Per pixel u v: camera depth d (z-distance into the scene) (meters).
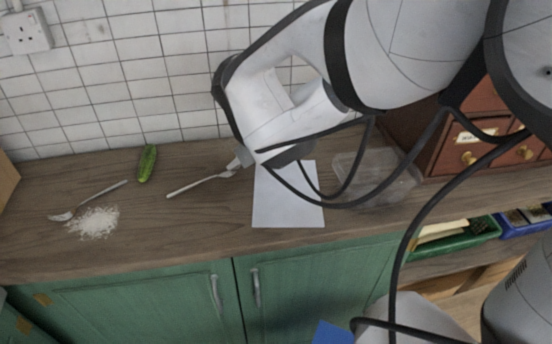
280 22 0.325
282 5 0.668
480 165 0.235
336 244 0.678
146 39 0.663
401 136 0.780
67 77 0.680
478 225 1.038
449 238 1.051
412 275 0.955
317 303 0.869
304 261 0.697
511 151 0.703
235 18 0.669
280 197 0.692
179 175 0.744
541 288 0.171
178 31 0.665
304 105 0.453
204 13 0.650
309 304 0.864
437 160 0.674
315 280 0.770
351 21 0.251
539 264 0.179
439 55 0.212
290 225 0.635
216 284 0.662
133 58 0.685
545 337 0.162
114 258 0.576
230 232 0.623
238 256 0.641
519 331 0.180
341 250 0.694
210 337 0.905
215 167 0.765
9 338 0.542
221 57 0.723
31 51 0.593
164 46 0.681
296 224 0.637
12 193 0.696
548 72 0.104
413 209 0.667
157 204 0.676
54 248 0.588
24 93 0.681
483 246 1.027
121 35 0.646
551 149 0.136
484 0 0.174
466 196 0.695
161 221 0.642
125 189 0.709
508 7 0.117
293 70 0.779
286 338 1.024
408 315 0.297
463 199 0.688
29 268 0.552
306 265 0.711
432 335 0.230
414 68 0.229
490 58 0.133
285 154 0.444
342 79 0.278
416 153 0.286
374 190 0.330
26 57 0.628
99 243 0.600
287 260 0.679
